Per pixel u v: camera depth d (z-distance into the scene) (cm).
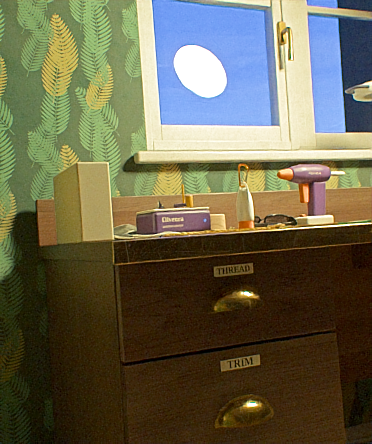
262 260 94.2
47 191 142.5
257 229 96.0
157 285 86.6
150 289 86.1
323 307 98.6
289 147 189.4
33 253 140.4
